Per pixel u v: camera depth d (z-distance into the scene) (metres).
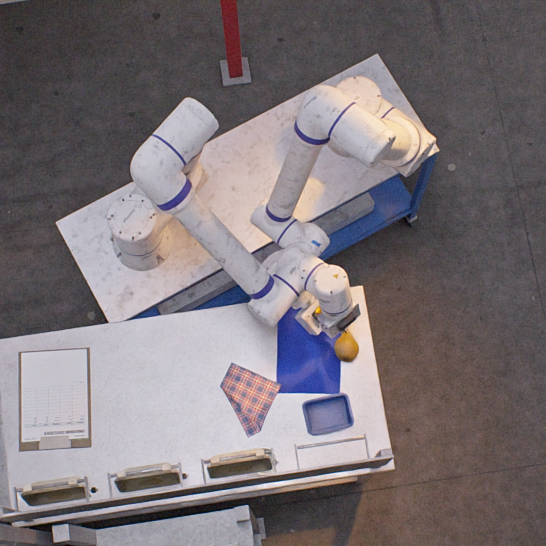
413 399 4.481
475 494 4.382
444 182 4.718
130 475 3.189
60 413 3.577
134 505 3.503
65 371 3.612
